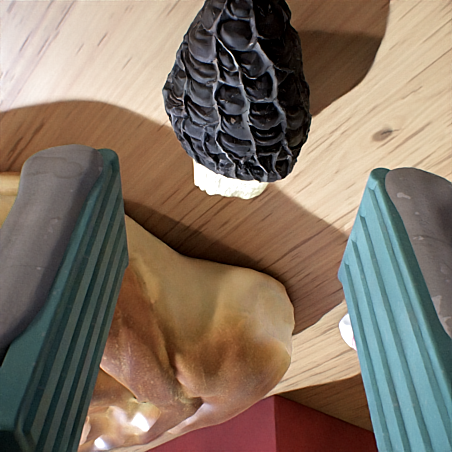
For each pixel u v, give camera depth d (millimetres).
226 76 102
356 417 299
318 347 236
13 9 117
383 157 149
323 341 231
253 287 175
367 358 77
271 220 170
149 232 166
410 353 61
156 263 159
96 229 69
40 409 51
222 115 107
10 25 120
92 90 133
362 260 83
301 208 165
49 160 74
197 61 104
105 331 78
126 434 191
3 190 146
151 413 179
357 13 117
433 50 123
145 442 198
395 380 65
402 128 141
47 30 120
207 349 163
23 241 63
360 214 83
